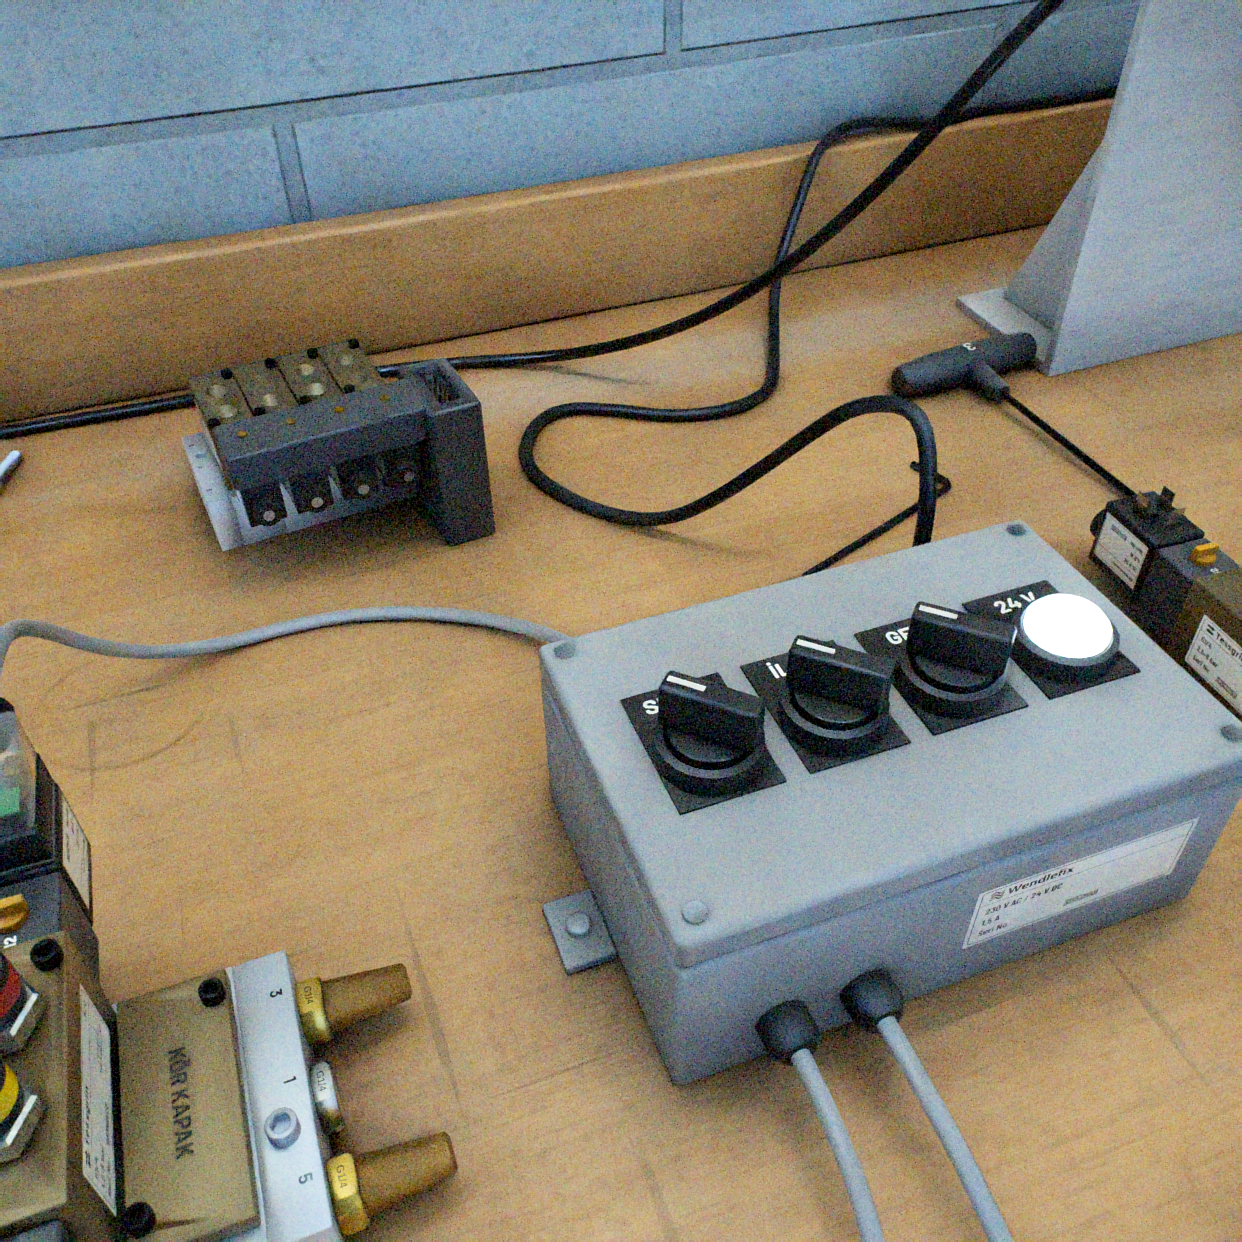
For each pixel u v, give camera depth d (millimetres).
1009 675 324
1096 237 533
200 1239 250
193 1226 251
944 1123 280
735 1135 298
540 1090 308
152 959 341
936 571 359
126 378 571
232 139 539
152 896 357
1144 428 543
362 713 414
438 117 565
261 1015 296
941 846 280
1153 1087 306
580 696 321
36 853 281
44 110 505
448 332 617
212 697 422
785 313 637
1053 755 301
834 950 288
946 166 663
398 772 393
